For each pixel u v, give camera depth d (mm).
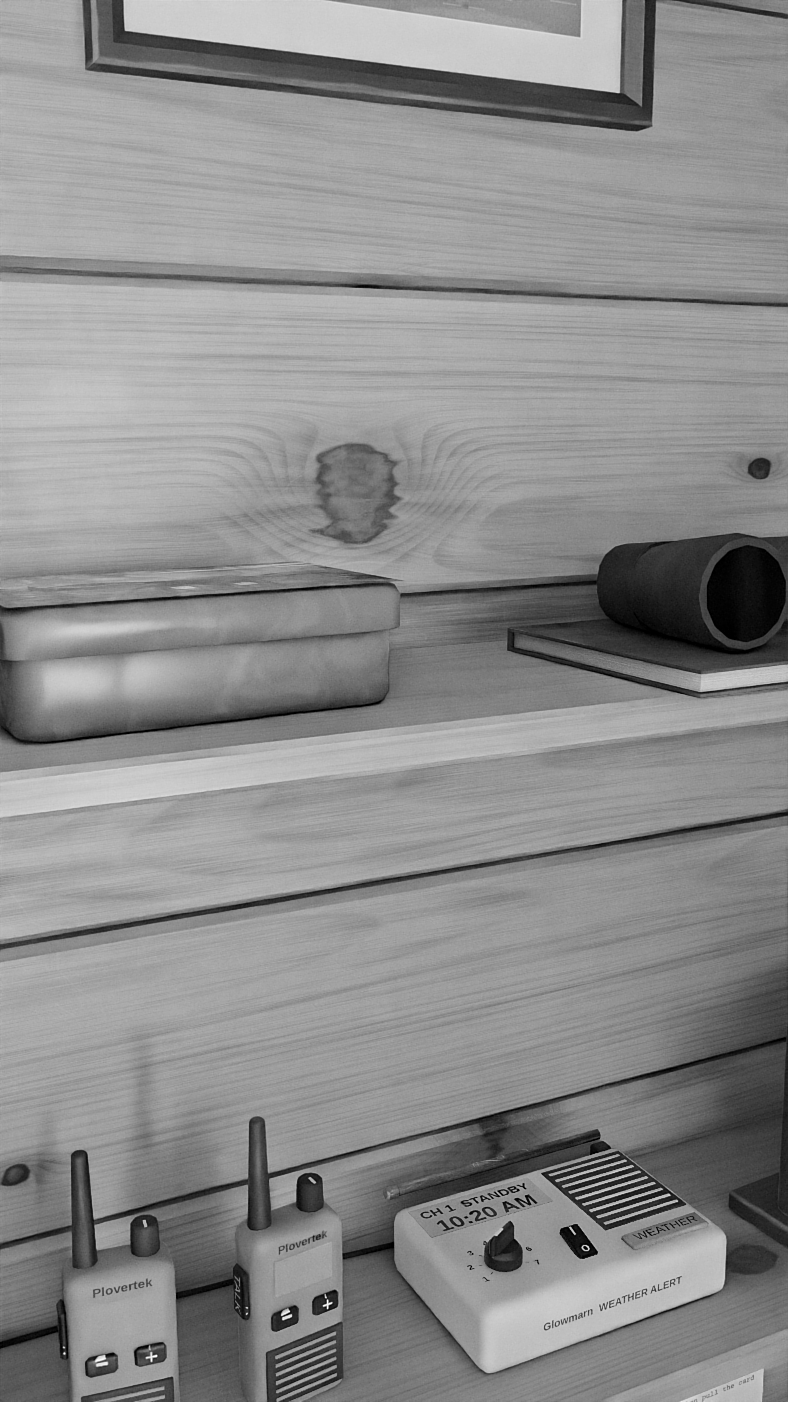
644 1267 776
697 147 851
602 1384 735
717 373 888
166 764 550
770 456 919
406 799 836
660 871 937
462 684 698
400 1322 787
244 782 566
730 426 900
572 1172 865
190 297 724
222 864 788
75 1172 660
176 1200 821
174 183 710
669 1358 755
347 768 587
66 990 758
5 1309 773
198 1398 726
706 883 958
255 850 796
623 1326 782
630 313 850
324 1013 835
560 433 842
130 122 695
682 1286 791
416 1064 873
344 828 820
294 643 617
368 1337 774
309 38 722
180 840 773
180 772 553
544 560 852
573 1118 939
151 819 763
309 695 625
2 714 584
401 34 745
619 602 772
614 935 928
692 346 876
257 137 726
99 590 606
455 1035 883
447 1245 790
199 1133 811
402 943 852
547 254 816
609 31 802
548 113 782
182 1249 818
